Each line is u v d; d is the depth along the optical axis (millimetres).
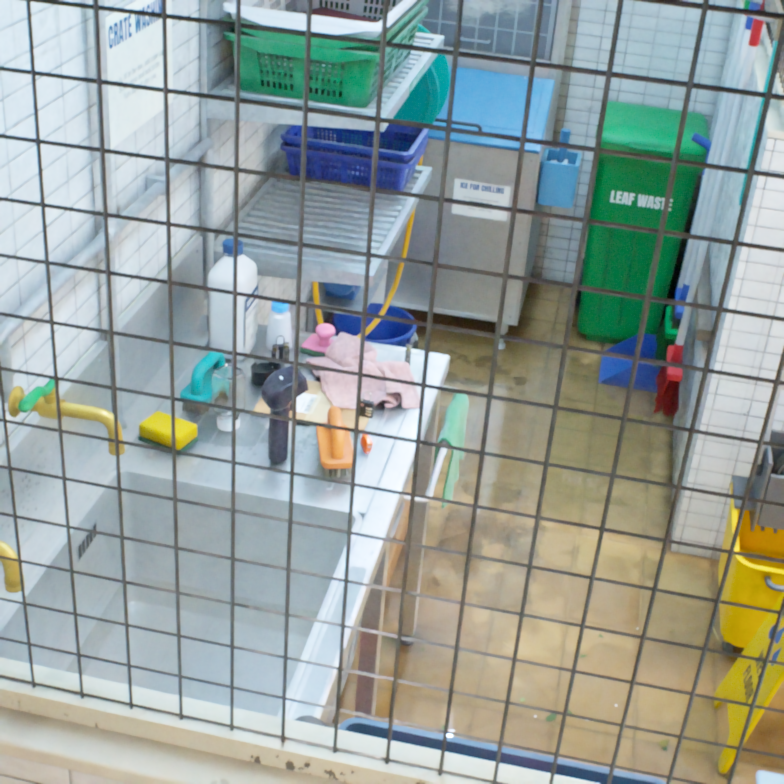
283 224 3011
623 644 3270
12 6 1792
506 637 3259
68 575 2145
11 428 2027
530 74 786
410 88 2866
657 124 4394
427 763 1123
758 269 3166
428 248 4483
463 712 3008
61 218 2083
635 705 3075
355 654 3157
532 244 4691
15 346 1992
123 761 1129
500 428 4173
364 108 2657
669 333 4164
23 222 1946
